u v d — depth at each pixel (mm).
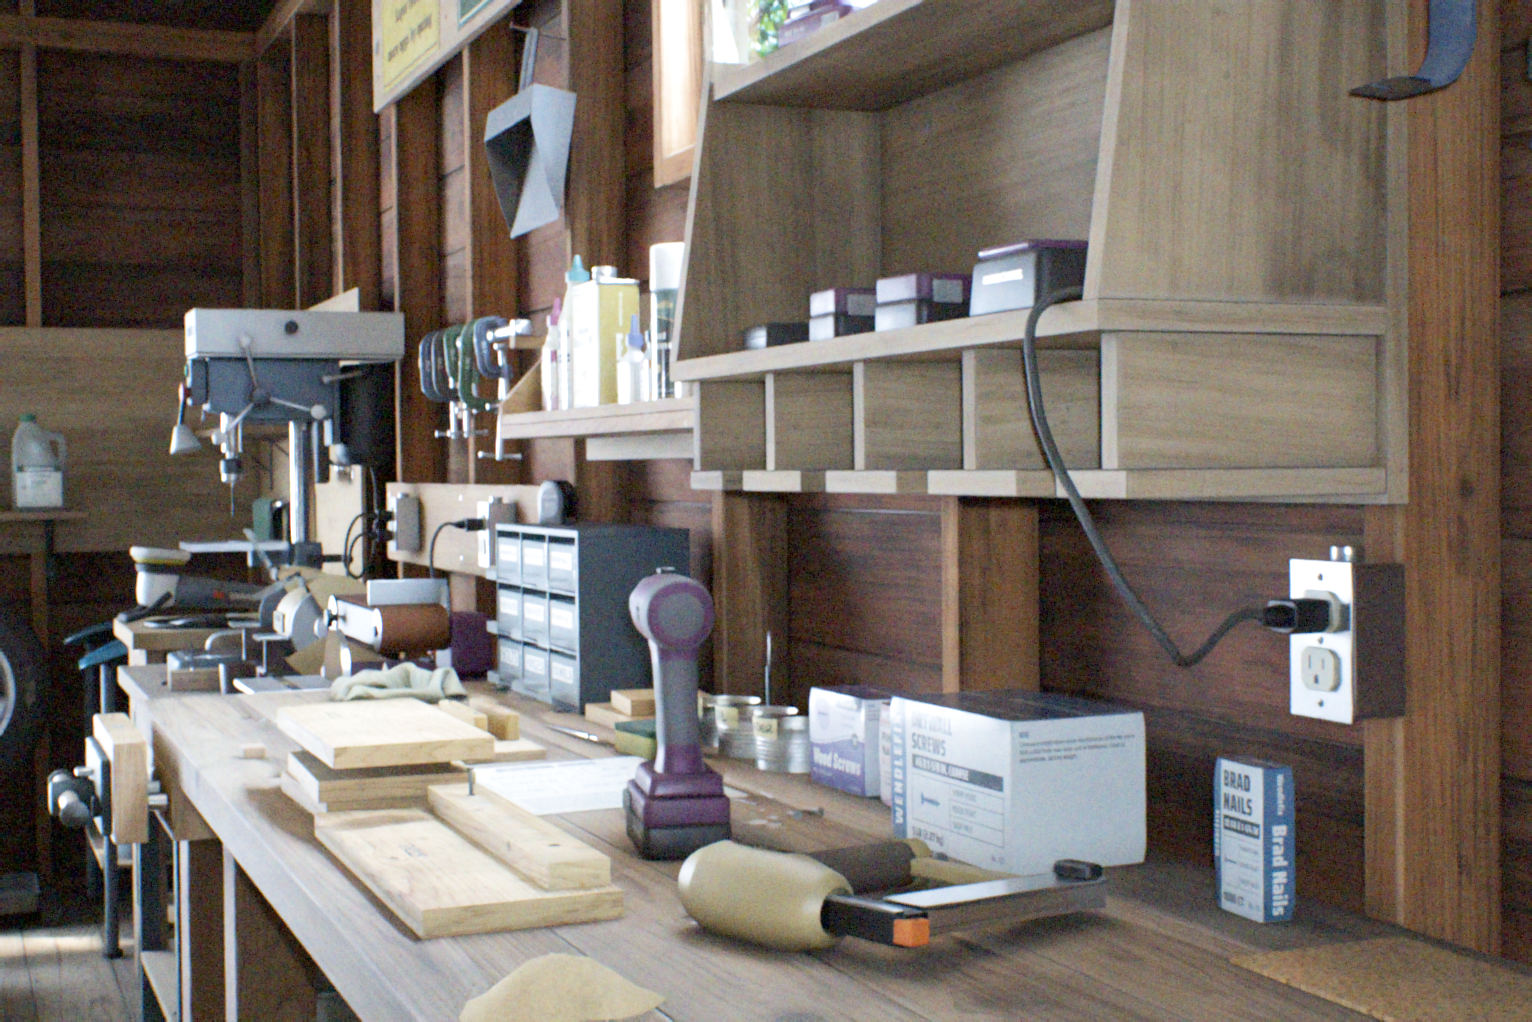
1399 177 1285
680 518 2822
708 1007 1124
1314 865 1531
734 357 1742
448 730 1753
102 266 5732
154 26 5688
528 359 3533
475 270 3545
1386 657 1292
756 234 1910
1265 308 1245
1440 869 1324
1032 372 1223
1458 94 1318
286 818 1747
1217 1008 1111
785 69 1737
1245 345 1252
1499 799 1343
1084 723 1487
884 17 1545
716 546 2450
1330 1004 1117
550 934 1303
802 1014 1108
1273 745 1575
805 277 1931
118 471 5662
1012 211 1725
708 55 2592
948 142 1831
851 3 1794
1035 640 1902
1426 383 1312
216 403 3893
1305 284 1257
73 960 4866
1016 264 1359
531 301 3506
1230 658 1626
